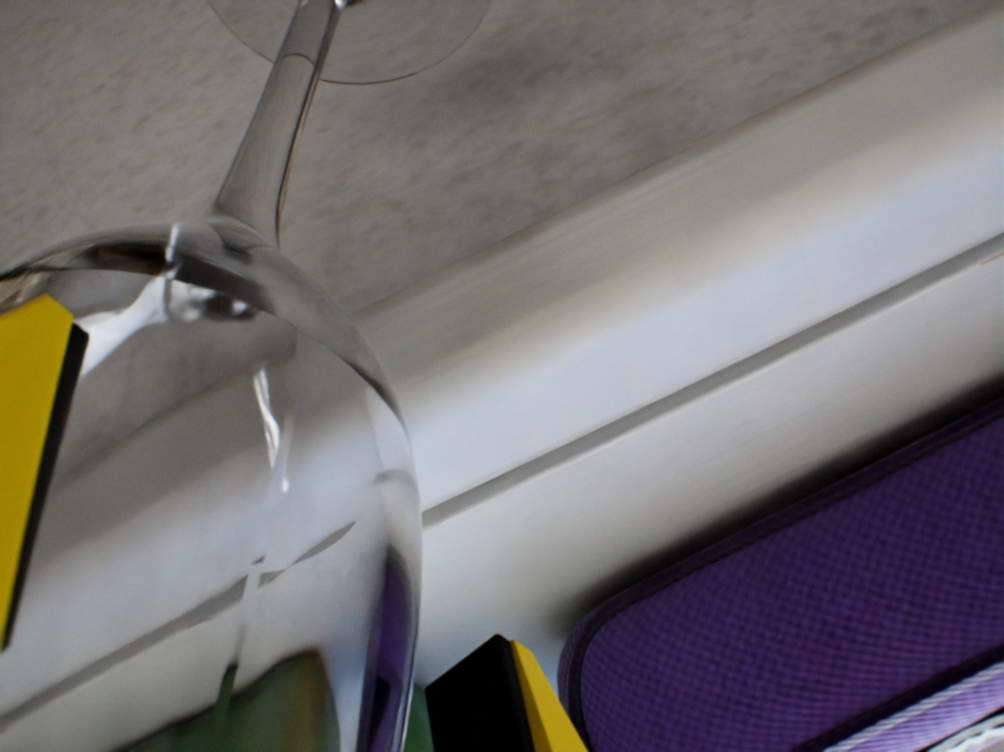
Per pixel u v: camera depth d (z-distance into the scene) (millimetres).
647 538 219
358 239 232
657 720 204
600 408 180
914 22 211
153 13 305
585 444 190
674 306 166
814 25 219
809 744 195
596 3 244
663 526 217
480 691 101
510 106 236
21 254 271
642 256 165
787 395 194
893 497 205
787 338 187
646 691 207
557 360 168
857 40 213
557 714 100
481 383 168
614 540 216
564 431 182
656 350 172
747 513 224
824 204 161
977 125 158
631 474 199
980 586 191
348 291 226
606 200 173
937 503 200
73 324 81
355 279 227
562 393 174
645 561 227
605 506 204
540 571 216
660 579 218
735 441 201
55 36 319
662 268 164
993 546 192
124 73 295
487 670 102
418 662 232
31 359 72
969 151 159
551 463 191
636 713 206
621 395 179
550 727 96
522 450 183
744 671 201
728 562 214
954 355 201
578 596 230
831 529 207
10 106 308
